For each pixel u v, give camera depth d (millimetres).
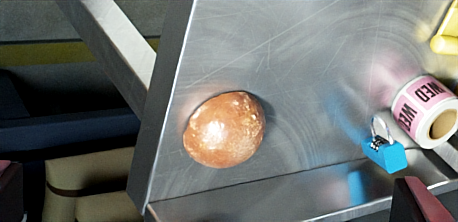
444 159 890
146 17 1575
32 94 1509
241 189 724
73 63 1528
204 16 578
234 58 625
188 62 595
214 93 635
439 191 868
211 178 700
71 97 1575
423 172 867
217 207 689
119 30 789
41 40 1449
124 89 750
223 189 714
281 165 758
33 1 1391
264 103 684
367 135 827
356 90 763
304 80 701
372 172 829
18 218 122
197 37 586
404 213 129
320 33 676
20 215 124
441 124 840
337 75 728
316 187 769
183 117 628
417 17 755
